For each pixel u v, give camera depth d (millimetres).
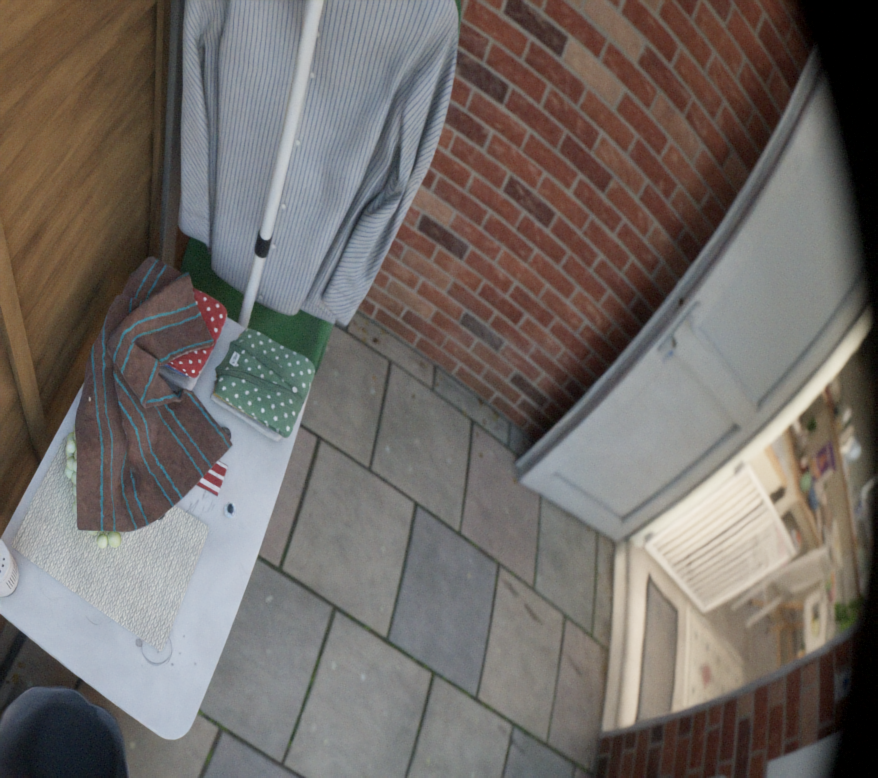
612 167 784
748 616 908
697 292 578
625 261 891
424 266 1547
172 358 906
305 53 595
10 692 1452
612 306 1009
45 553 870
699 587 1132
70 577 851
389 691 1339
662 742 716
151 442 926
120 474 907
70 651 807
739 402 562
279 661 1425
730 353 550
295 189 865
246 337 937
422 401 1727
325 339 1188
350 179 756
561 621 1301
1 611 840
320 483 1639
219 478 900
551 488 1437
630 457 1084
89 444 855
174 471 911
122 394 918
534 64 827
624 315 981
